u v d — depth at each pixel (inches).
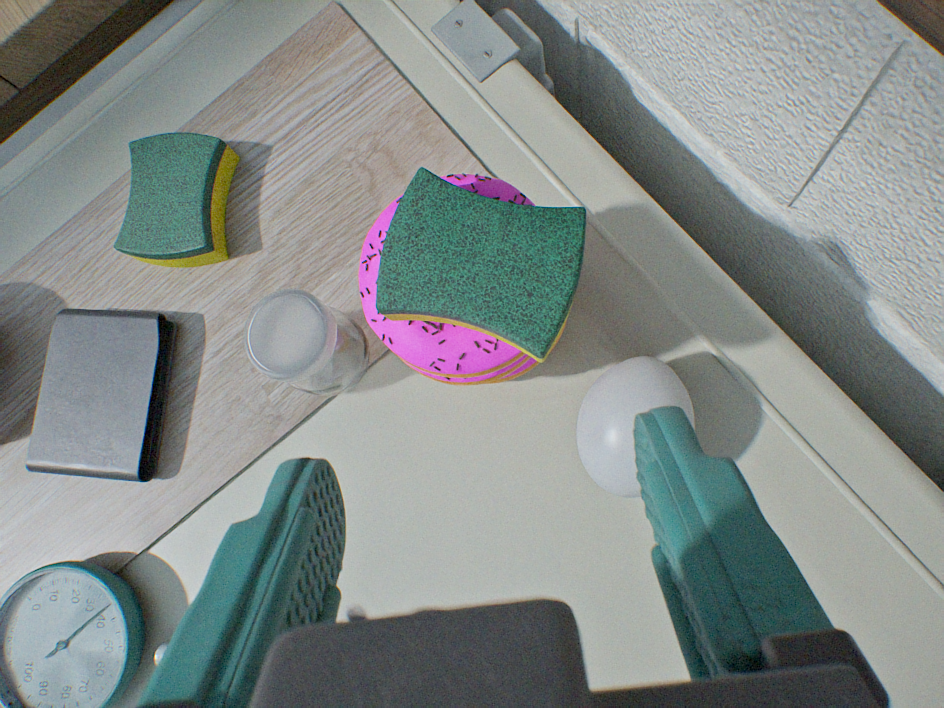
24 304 19.61
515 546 16.01
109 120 20.52
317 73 19.36
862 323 19.35
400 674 2.43
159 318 18.37
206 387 18.08
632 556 15.51
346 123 18.88
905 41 11.79
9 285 19.83
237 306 18.38
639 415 6.07
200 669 4.20
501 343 12.82
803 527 15.00
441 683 2.37
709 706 3.04
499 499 16.29
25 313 19.54
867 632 14.40
